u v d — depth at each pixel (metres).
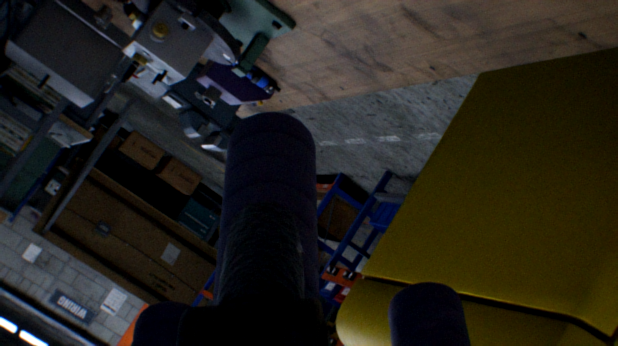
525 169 1.482
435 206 1.729
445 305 0.166
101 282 11.677
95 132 11.132
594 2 1.012
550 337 1.132
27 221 11.355
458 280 1.453
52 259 11.465
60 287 11.503
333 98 1.903
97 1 2.331
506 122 1.670
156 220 9.581
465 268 1.457
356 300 1.797
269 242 0.118
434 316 0.163
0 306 11.259
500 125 1.686
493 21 1.189
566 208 1.289
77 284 11.574
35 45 2.526
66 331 11.366
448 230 1.607
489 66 1.320
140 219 9.496
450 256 1.534
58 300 11.491
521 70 1.760
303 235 0.124
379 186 5.977
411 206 1.843
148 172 11.866
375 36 1.467
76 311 11.569
